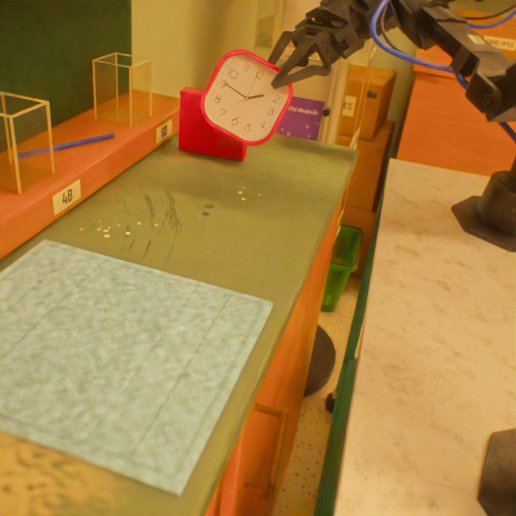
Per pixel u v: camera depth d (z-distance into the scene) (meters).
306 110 1.353
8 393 0.452
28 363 0.482
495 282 0.858
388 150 2.276
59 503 0.379
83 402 0.451
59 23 0.836
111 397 0.458
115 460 0.407
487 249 0.946
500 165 1.737
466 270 0.880
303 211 0.790
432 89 1.698
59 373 0.476
